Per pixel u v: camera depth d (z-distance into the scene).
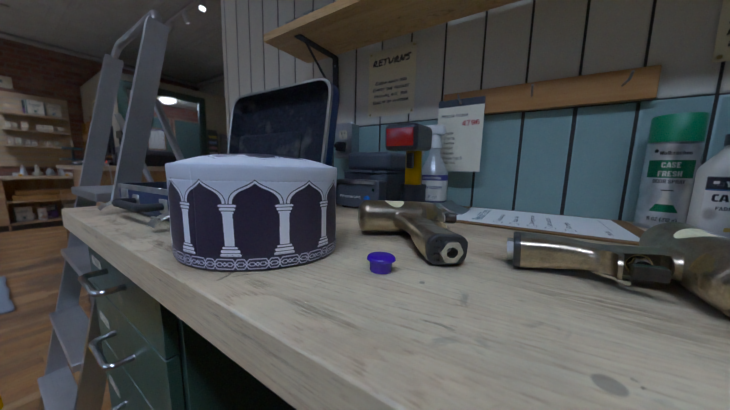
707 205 0.306
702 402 0.104
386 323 0.157
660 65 0.462
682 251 0.195
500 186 0.646
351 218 0.491
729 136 0.300
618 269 0.195
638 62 0.489
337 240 0.338
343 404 0.119
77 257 0.800
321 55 0.858
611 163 0.527
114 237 0.332
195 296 0.198
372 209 0.351
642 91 0.479
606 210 0.539
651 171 0.443
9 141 3.537
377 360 0.126
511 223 0.451
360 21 0.655
